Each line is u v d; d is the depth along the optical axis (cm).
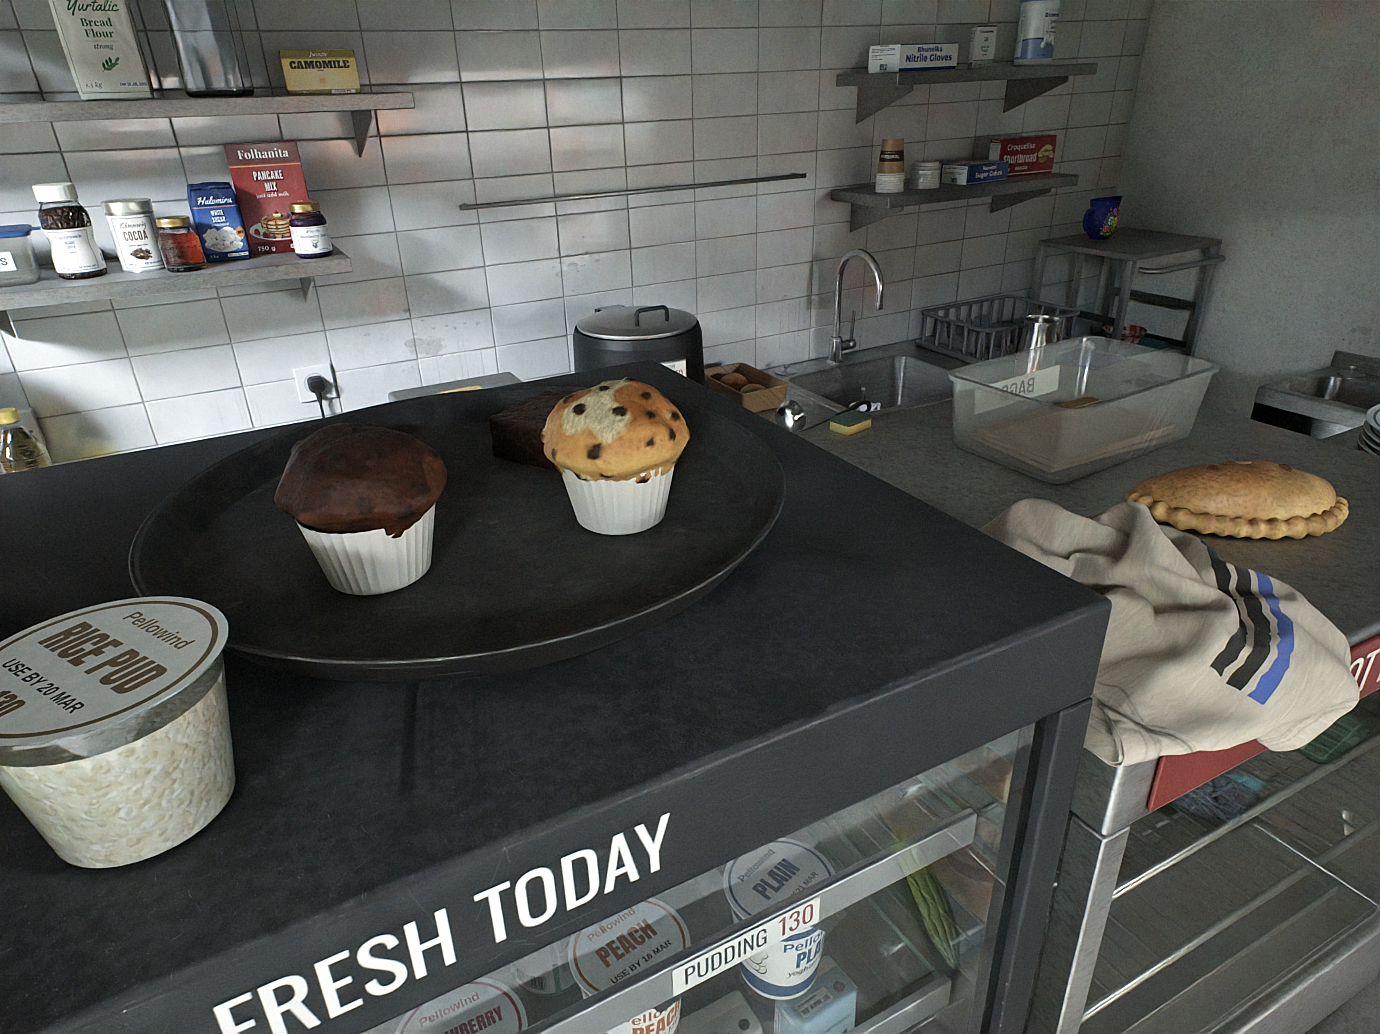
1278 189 274.6
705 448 55.5
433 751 31.9
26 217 177.9
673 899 82.0
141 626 28.8
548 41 210.6
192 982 24.5
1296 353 280.9
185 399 203.3
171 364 199.3
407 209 210.0
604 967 49.6
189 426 205.9
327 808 29.6
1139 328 309.9
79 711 25.0
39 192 162.9
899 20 252.4
